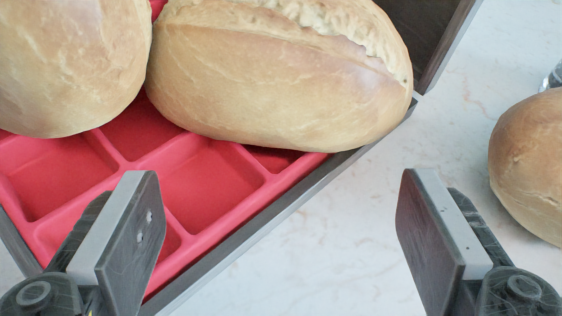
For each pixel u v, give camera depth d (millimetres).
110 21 138
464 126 289
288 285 216
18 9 118
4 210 210
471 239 81
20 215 197
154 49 194
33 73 133
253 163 225
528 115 203
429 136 281
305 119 184
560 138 189
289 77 173
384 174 260
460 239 81
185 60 179
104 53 141
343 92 180
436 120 290
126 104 185
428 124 287
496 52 337
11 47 125
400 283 222
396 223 115
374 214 244
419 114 291
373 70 184
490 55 334
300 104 179
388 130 220
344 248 230
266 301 210
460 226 85
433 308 88
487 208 254
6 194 202
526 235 246
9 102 155
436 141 279
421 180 99
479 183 264
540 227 204
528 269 234
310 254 227
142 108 264
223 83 177
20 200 217
